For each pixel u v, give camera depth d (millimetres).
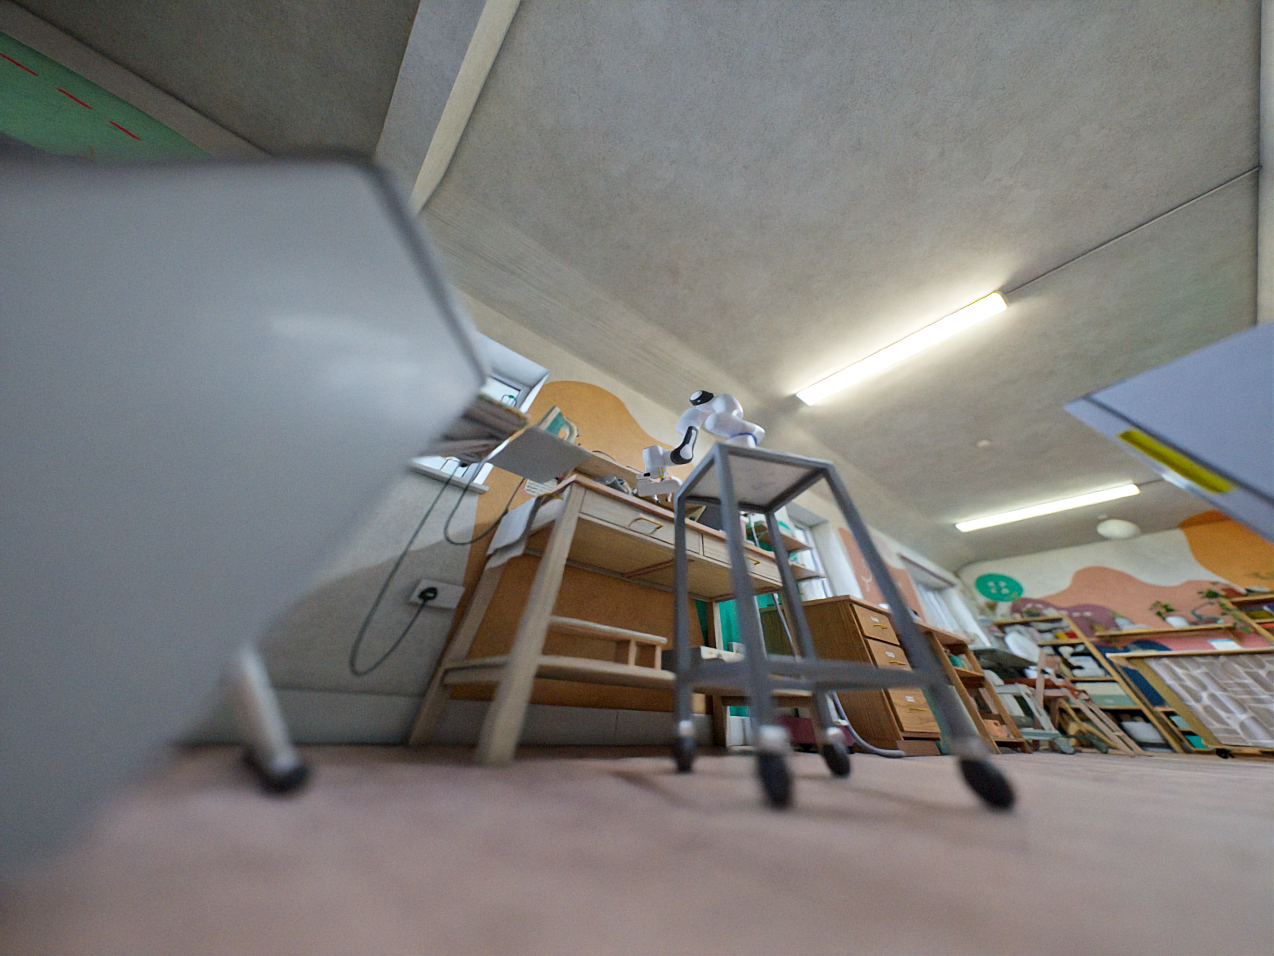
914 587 4520
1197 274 2353
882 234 2241
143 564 209
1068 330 2715
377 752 772
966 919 209
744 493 1273
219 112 1903
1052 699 3039
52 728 179
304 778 402
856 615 1835
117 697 201
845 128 1850
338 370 329
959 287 2487
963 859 307
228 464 248
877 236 2251
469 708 1071
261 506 269
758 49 1645
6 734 167
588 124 1880
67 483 182
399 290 400
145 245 207
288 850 255
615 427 2528
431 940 166
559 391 2377
